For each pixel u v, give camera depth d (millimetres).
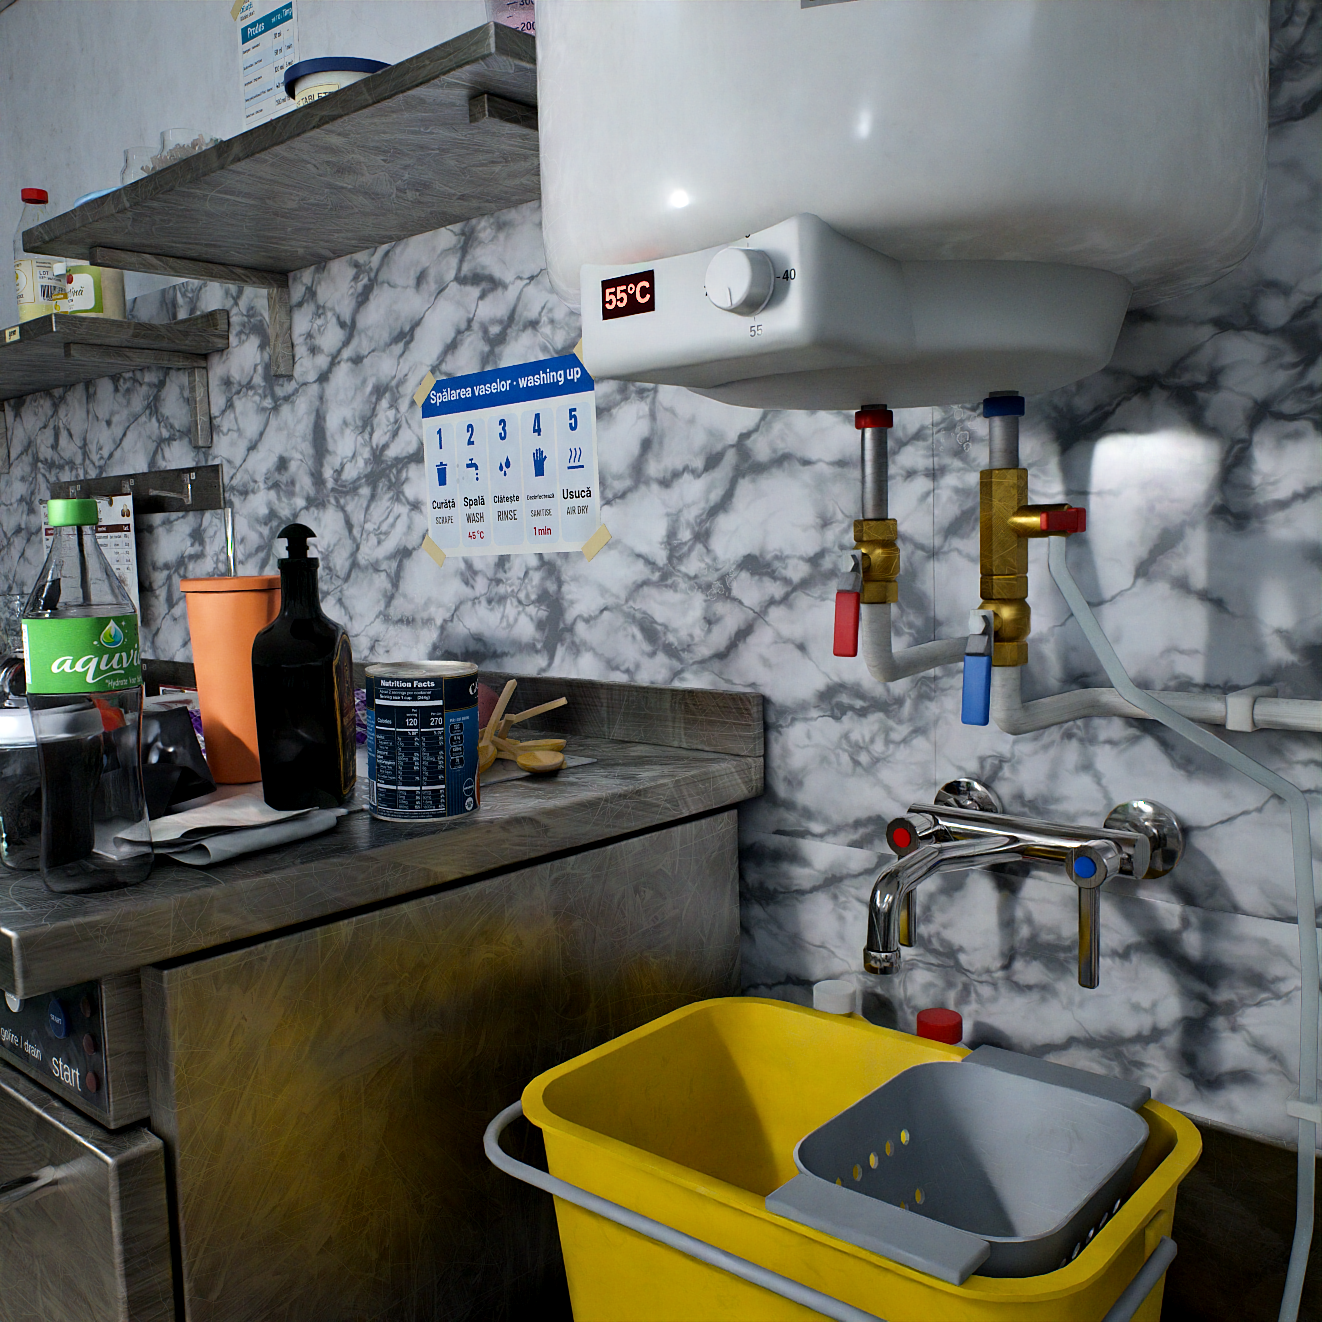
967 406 1055
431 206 1388
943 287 679
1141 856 928
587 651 1387
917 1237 667
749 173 626
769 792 1234
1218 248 698
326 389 1676
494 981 996
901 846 1005
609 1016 1094
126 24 1950
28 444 2331
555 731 1395
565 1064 917
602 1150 791
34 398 2295
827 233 625
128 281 2020
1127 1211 701
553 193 743
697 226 649
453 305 1486
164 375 1965
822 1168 784
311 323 1685
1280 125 877
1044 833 964
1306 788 904
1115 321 750
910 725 1120
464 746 983
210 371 1872
